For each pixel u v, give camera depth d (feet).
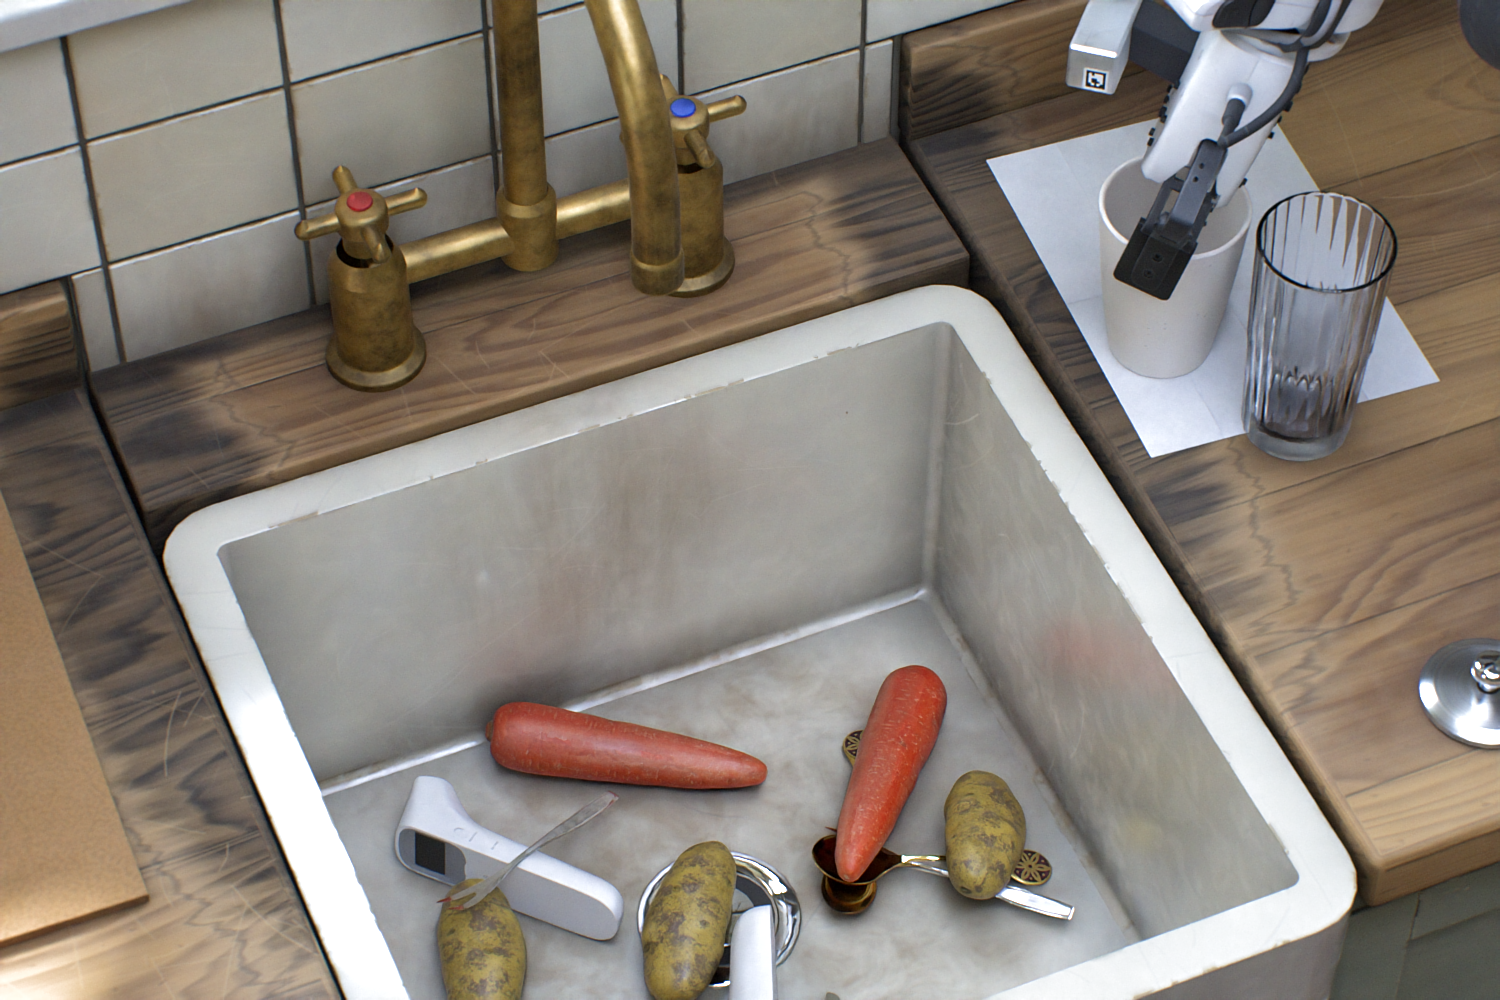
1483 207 6.955
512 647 6.983
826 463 6.976
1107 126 7.090
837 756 7.099
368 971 5.898
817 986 6.764
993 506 6.887
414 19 6.388
